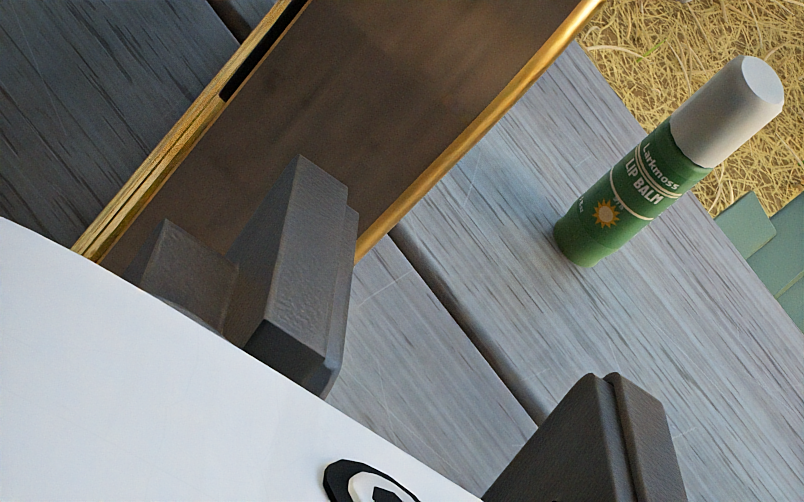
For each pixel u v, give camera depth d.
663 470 0.151
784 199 1.651
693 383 0.450
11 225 0.081
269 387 0.084
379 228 0.260
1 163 0.354
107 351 0.077
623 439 0.155
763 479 0.449
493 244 0.429
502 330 0.417
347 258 0.146
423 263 0.413
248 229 0.157
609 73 1.579
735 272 0.482
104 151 0.371
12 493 0.065
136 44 0.389
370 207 0.257
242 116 0.254
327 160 0.254
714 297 0.471
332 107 0.248
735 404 0.456
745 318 0.475
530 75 0.236
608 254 0.441
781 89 0.404
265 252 0.140
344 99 0.246
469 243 0.424
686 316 0.461
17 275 0.077
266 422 0.081
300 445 0.081
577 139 0.467
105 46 0.384
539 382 0.417
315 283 0.133
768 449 0.456
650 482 0.146
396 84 0.242
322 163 0.255
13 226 0.081
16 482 0.065
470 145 0.245
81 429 0.071
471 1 0.232
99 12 0.387
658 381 0.442
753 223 1.037
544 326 0.427
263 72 0.248
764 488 0.448
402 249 0.414
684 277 0.467
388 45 0.238
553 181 0.453
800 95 1.745
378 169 0.252
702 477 0.436
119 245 0.280
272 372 0.085
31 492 0.065
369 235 0.261
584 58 0.484
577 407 0.163
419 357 0.398
